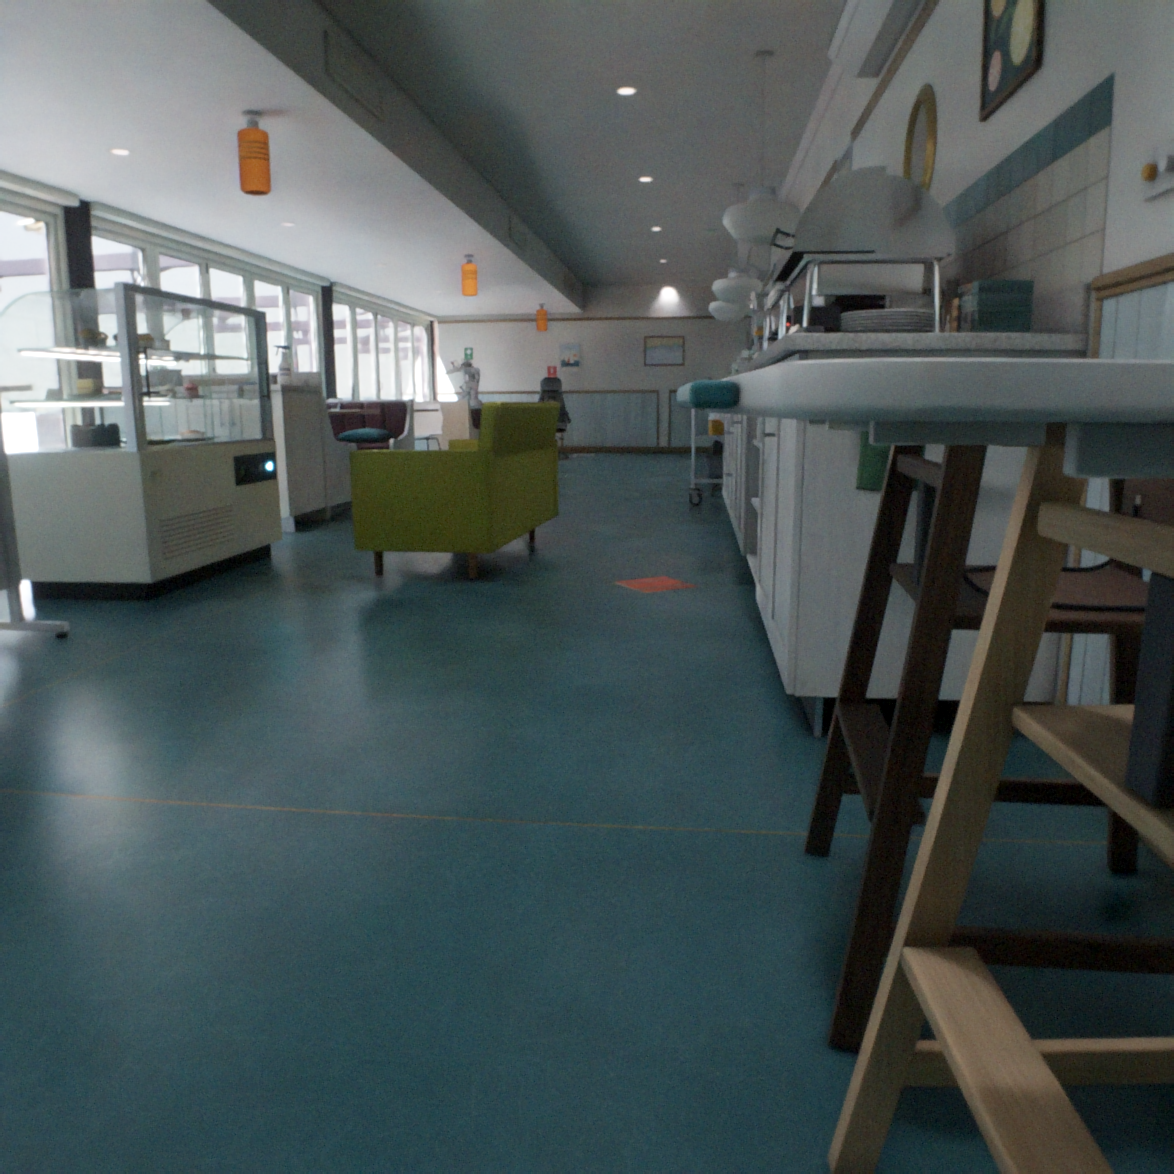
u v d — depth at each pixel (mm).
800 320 2377
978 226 2561
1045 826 1620
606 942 1286
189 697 2394
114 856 1530
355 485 3927
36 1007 1128
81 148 4956
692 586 3827
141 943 1276
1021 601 692
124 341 3376
